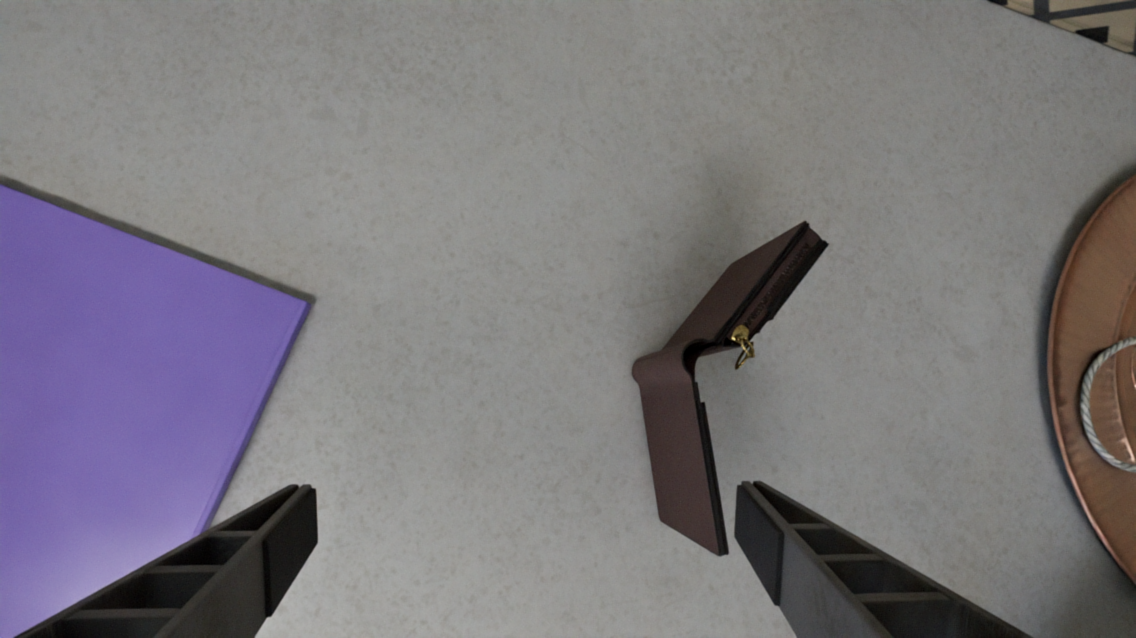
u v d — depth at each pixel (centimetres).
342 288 35.8
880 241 41.3
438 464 35.3
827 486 38.5
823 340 39.7
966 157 43.1
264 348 33.8
